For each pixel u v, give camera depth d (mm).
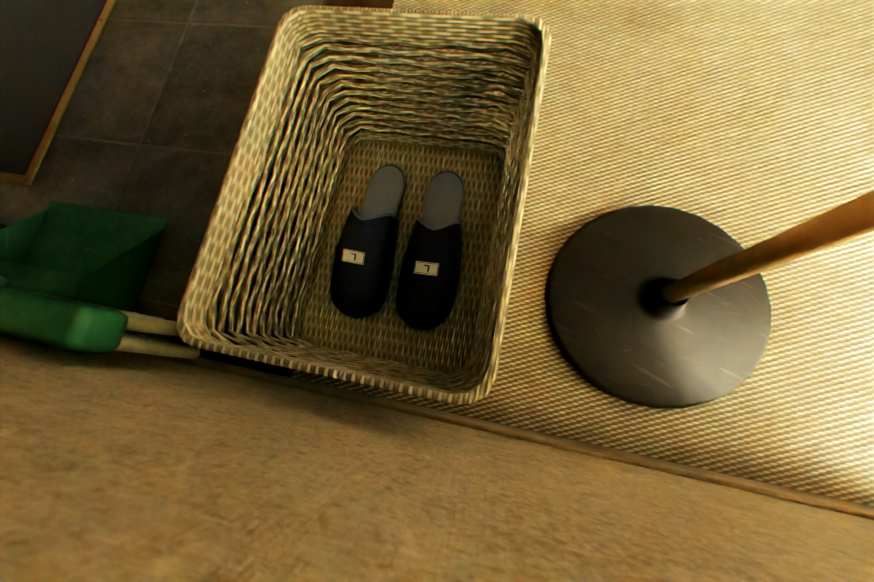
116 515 100
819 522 280
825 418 415
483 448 302
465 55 400
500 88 432
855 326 433
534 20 348
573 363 451
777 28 532
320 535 111
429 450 255
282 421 252
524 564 119
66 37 712
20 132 670
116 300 529
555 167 527
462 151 544
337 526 119
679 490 294
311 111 457
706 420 430
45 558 78
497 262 367
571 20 580
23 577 72
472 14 358
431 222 509
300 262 486
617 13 572
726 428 426
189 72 658
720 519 228
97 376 276
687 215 470
